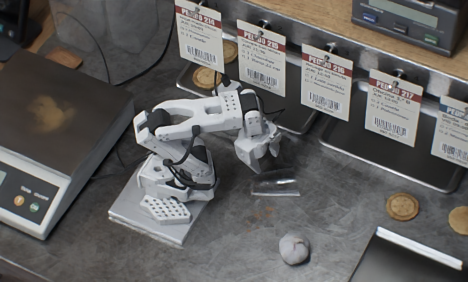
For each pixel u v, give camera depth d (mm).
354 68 2027
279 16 1600
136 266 1804
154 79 2040
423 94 1987
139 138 1673
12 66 1970
